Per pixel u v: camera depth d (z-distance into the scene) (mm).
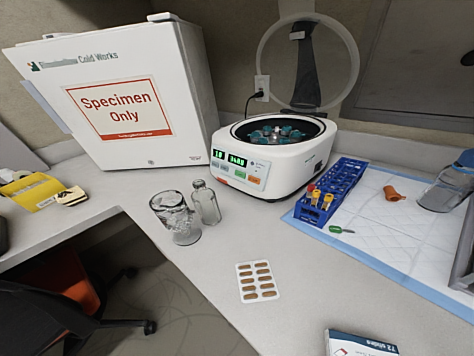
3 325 478
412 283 338
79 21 789
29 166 847
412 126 548
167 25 438
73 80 539
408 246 394
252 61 754
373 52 507
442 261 362
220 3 697
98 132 661
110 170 824
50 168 898
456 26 399
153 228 520
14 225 598
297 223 475
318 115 595
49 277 804
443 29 412
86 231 1246
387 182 558
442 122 502
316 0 520
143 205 605
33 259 572
